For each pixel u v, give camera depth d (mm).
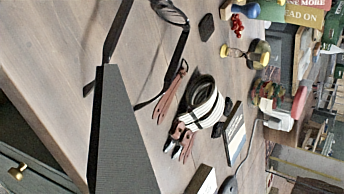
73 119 395
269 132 1211
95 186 63
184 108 636
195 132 699
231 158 928
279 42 3597
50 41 341
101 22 396
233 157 942
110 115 70
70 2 351
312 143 11940
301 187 5391
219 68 734
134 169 61
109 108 72
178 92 600
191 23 579
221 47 713
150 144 561
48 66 347
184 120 619
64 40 356
